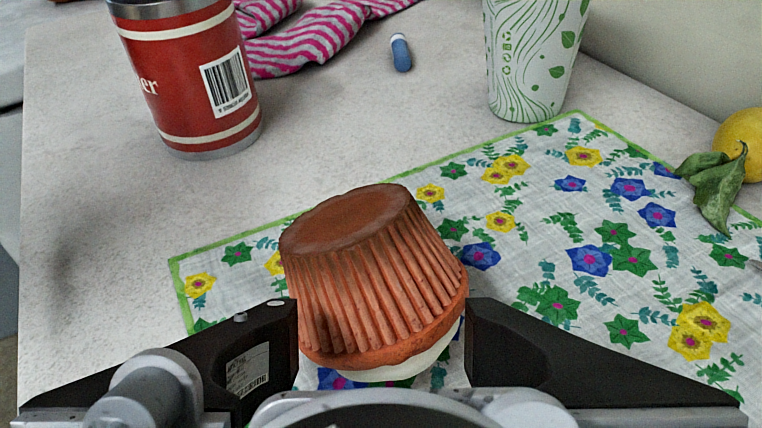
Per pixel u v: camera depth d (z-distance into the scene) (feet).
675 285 0.843
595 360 0.403
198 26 1.006
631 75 1.374
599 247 0.915
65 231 1.040
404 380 0.748
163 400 0.289
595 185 1.038
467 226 0.974
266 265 0.933
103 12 1.962
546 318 0.812
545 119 1.214
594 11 1.407
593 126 1.191
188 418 0.315
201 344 0.440
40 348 0.832
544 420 0.250
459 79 1.398
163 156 1.216
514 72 1.133
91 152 1.248
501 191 1.042
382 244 0.597
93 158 1.229
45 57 1.687
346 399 0.236
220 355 0.425
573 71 1.393
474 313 0.526
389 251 0.600
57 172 1.195
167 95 1.078
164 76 1.048
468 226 0.974
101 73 1.569
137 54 1.030
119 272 0.947
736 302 0.810
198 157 1.183
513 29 1.065
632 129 1.178
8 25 2.398
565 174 1.069
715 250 0.892
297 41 1.504
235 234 1.002
